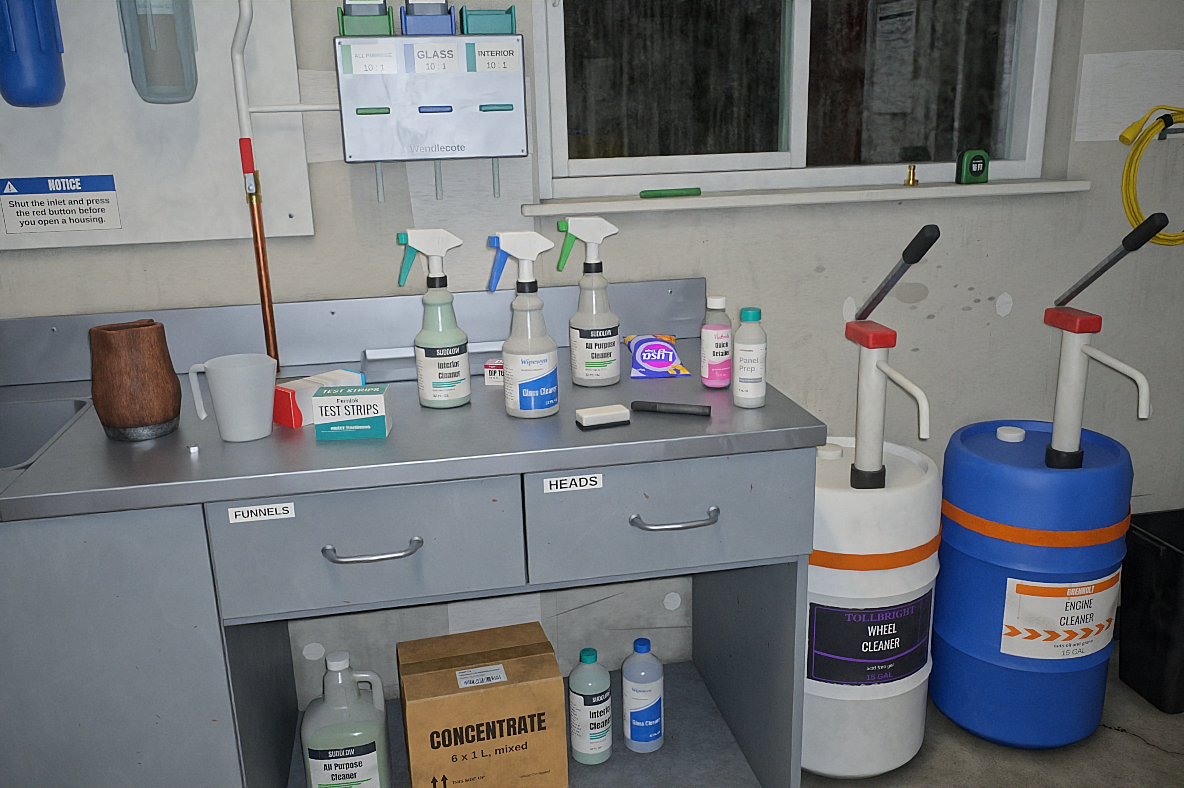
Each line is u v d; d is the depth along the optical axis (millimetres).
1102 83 2225
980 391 2376
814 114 8524
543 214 2031
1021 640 2127
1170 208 2343
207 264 1965
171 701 1503
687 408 1643
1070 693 2152
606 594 2329
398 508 1491
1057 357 2392
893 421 2353
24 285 1911
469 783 1912
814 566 2002
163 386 1587
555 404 1664
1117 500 2055
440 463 1474
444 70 1828
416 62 1815
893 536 1960
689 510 1584
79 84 1822
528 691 1892
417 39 1806
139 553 1434
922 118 8736
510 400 1652
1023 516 2058
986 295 2311
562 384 1848
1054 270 2328
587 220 1768
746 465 1583
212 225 1931
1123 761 2175
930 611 2088
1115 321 2396
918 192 2174
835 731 2082
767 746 1902
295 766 2056
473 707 1871
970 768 2166
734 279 2183
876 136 8833
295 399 1624
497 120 1870
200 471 1447
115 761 1512
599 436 1553
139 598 1451
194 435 1610
